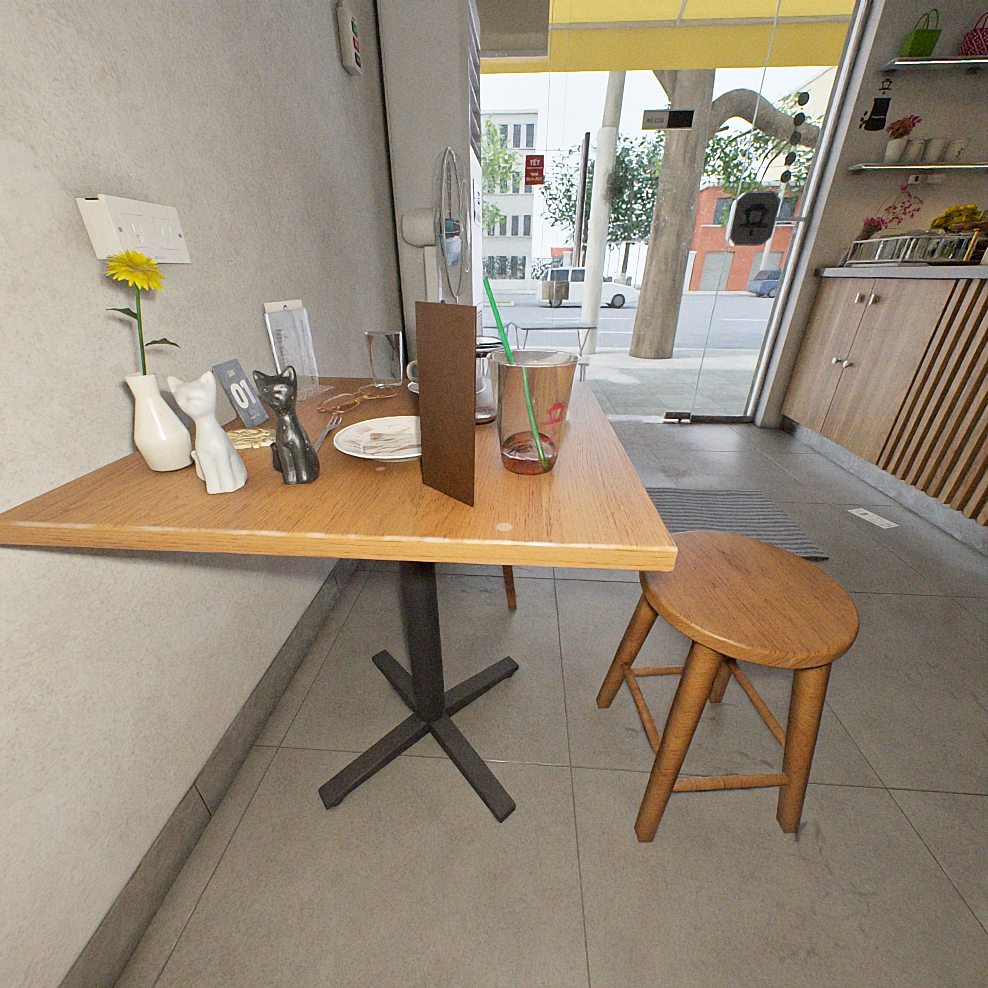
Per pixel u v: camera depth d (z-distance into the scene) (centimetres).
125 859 61.7
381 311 163.1
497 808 77.0
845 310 218.5
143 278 39.2
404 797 81.6
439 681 85.3
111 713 58.8
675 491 194.2
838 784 84.0
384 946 63.6
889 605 129.2
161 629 66.7
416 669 82.5
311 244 108.8
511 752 89.3
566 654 112.3
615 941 64.1
